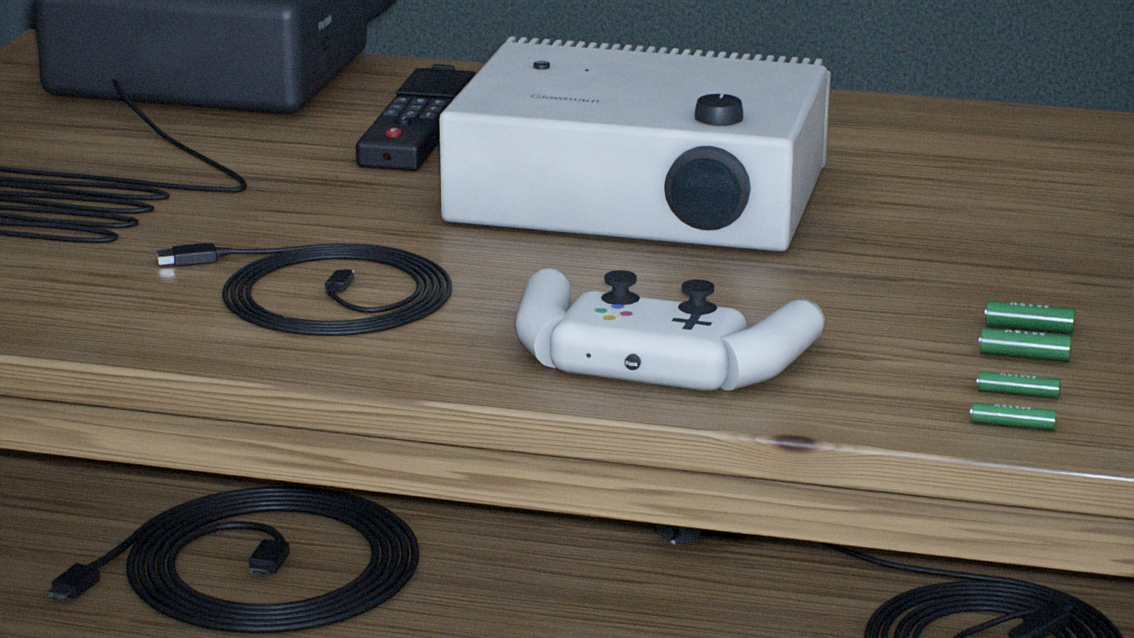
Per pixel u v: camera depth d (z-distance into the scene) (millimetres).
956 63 2726
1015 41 2701
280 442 1425
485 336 1403
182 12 1733
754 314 1433
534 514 1806
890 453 1272
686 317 1353
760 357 1328
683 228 1522
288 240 1538
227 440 1433
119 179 1630
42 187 1616
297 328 1405
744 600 1692
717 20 2771
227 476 1860
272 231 1552
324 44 1789
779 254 1519
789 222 1508
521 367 1365
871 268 1499
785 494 1362
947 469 1268
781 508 1366
